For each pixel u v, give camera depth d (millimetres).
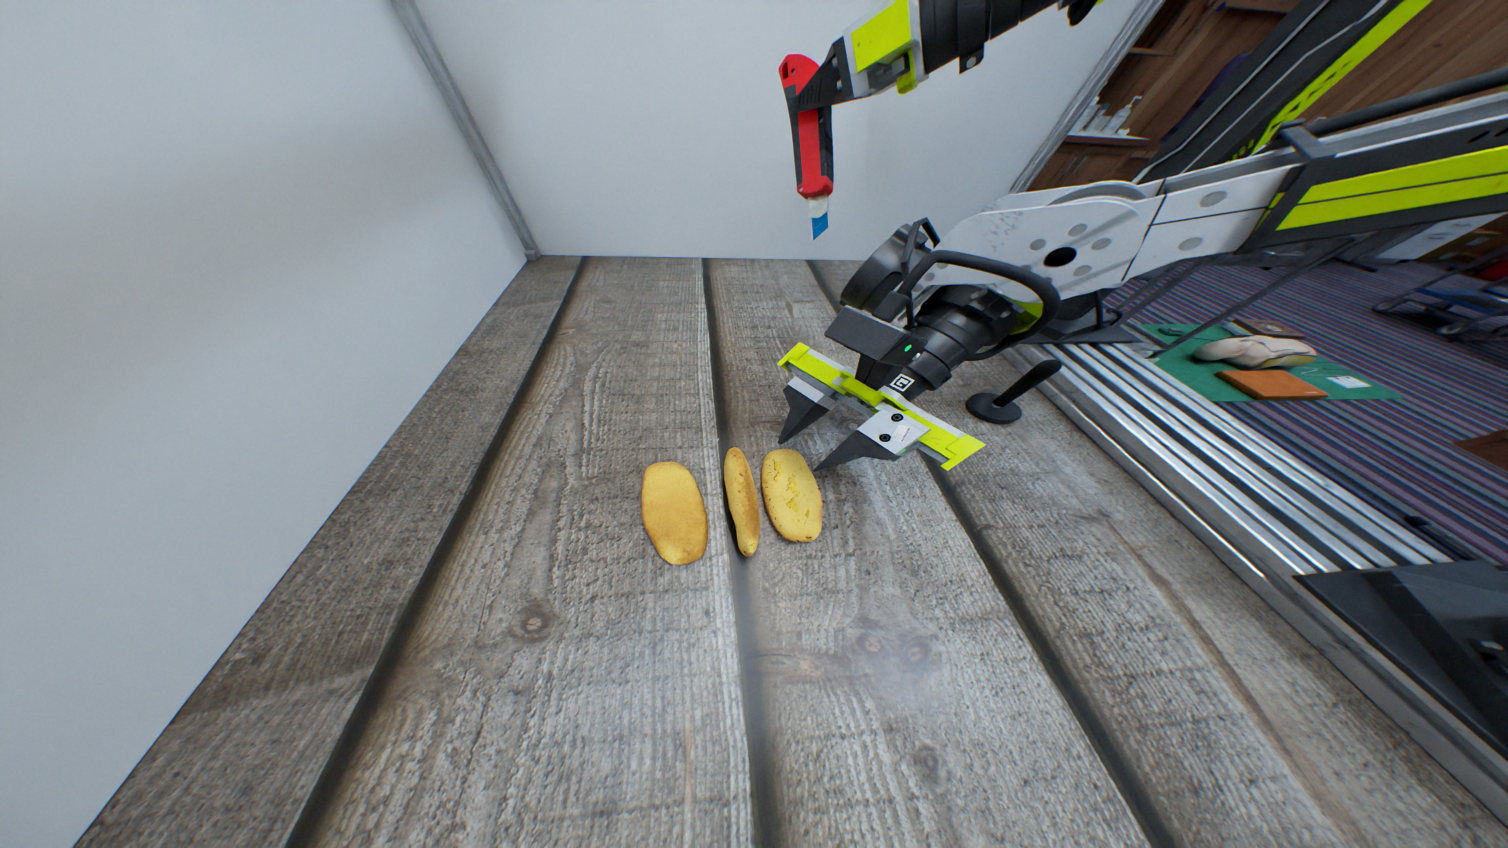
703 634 254
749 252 732
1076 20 216
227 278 246
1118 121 2215
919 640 259
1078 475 376
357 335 336
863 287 234
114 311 198
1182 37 2069
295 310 286
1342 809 208
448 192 473
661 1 423
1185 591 294
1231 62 1956
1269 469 354
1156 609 283
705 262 719
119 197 202
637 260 709
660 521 293
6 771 160
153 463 208
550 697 225
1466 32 2128
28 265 173
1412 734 232
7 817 160
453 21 425
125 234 203
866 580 287
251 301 258
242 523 245
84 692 181
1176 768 217
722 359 489
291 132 291
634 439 379
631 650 245
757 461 367
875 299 238
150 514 206
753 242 712
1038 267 172
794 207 655
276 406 269
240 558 243
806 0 431
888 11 197
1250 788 212
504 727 214
